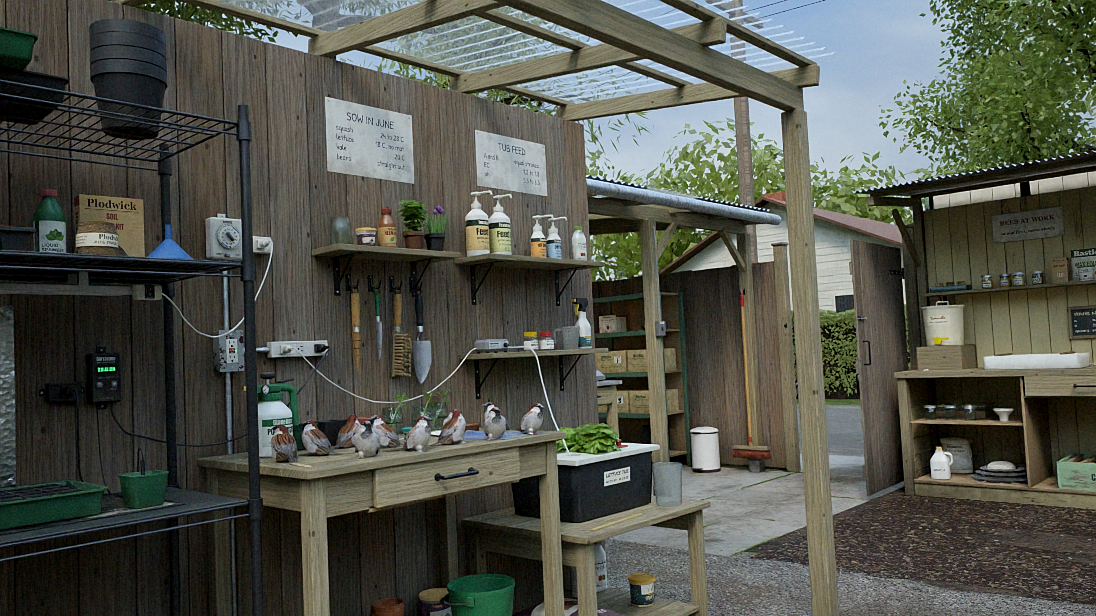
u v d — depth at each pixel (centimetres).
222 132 197.0
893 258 637.6
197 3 255.8
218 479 234.0
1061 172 568.3
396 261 294.3
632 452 306.6
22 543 161.4
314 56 275.7
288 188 265.3
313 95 274.3
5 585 202.4
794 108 299.0
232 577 241.5
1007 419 557.5
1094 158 489.3
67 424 214.6
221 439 243.8
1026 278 589.6
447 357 308.3
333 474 201.8
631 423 821.6
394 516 286.2
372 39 263.1
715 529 505.2
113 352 223.8
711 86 326.0
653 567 424.5
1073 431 569.7
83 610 214.4
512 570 324.9
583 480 288.5
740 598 366.1
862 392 571.8
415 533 292.2
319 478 201.7
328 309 272.9
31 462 208.1
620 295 841.9
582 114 371.2
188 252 240.5
